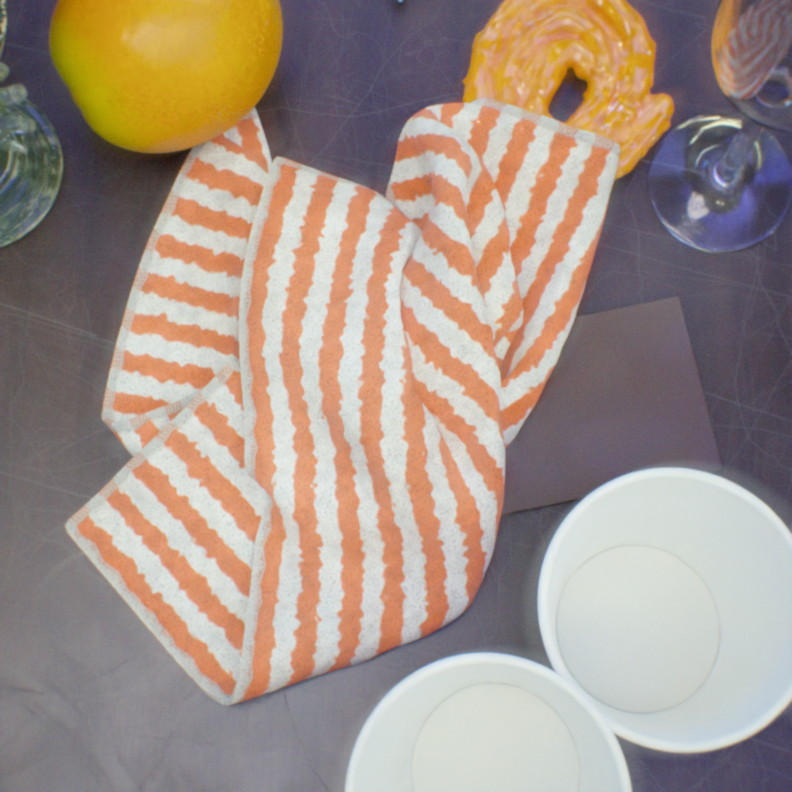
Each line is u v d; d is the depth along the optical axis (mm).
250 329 592
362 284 591
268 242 600
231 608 592
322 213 610
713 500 531
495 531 581
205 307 620
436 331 576
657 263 627
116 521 599
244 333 593
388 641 580
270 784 580
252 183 620
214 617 591
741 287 625
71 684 588
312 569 584
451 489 573
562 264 610
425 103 643
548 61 637
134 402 611
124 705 587
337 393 574
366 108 643
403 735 550
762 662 537
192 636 590
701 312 623
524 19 642
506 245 600
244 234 622
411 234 604
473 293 574
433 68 647
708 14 652
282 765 582
